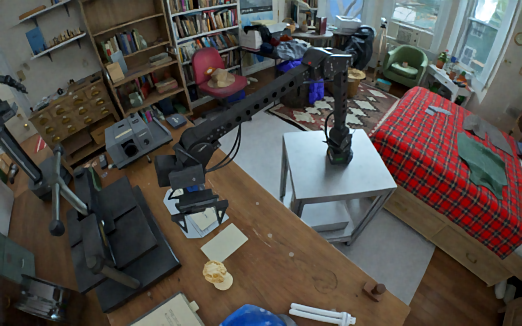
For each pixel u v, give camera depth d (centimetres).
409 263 110.8
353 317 39.2
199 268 51.1
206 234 58.5
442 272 100.8
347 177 85.2
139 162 82.5
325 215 119.7
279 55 209.7
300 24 293.2
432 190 103.3
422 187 107.9
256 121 236.4
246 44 237.0
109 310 37.6
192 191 46.6
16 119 224.5
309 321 40.0
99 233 36.6
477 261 86.6
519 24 103.3
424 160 105.5
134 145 69.4
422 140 117.5
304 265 50.9
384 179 82.9
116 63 154.5
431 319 80.7
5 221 124.5
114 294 40.4
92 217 39.1
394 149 117.9
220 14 223.6
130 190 55.3
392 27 298.4
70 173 172.9
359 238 130.2
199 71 209.4
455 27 208.1
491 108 177.8
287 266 51.0
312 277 48.2
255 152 199.1
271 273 49.9
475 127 124.6
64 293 73.8
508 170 89.9
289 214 63.0
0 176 163.3
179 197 45.0
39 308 57.7
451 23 213.4
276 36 237.9
